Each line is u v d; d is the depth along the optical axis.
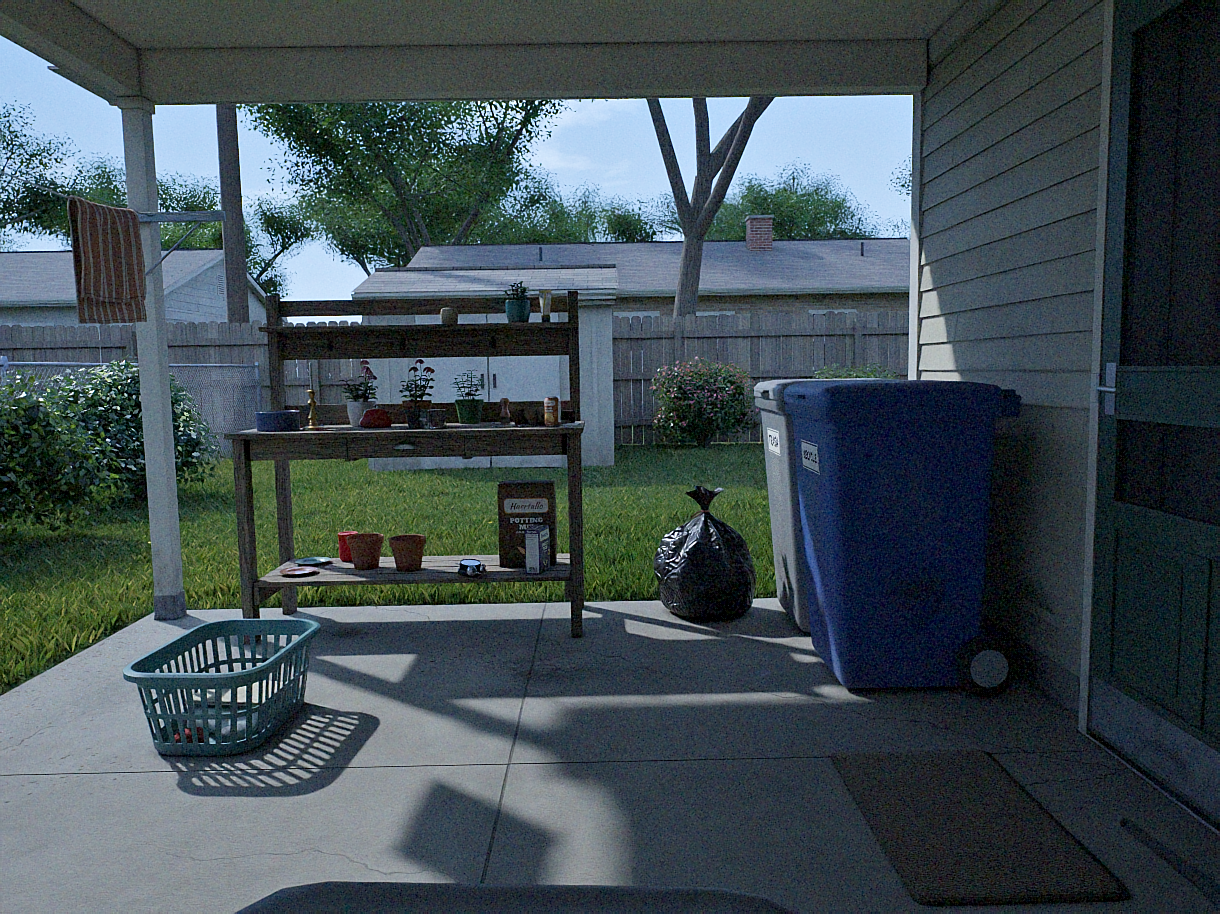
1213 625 2.097
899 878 1.926
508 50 3.849
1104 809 2.207
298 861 2.034
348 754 2.601
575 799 2.305
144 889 1.933
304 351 4.057
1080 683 2.665
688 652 3.479
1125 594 2.437
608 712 2.885
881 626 2.971
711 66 3.867
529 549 3.720
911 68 3.879
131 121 3.858
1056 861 1.954
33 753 2.645
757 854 2.030
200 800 2.334
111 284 3.023
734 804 2.264
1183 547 2.186
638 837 2.113
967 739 2.631
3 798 2.364
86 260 2.862
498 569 3.831
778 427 3.680
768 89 3.905
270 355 4.009
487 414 4.096
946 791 2.277
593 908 0.500
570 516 3.645
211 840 2.132
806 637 3.645
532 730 2.751
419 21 3.580
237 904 1.873
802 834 2.114
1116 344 2.453
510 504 3.843
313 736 2.734
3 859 2.064
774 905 0.500
